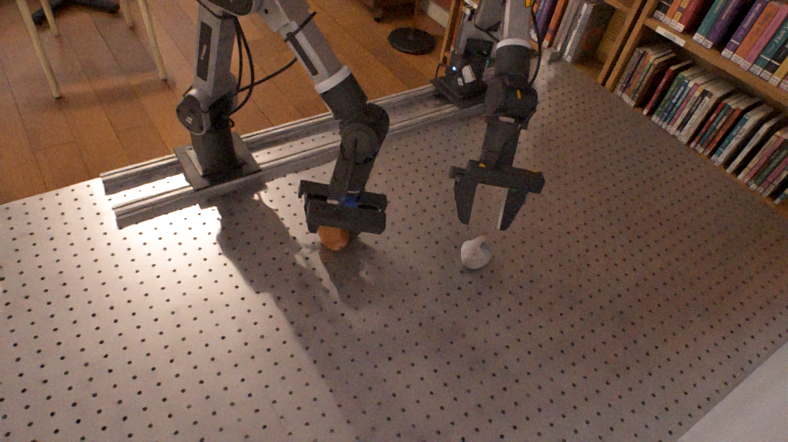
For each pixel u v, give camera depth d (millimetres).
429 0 3037
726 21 1557
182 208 928
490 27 1069
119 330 757
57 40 2439
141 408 687
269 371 744
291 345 775
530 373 794
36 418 662
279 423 696
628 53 1835
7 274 795
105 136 2042
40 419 662
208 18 728
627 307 905
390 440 700
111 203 915
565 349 831
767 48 1498
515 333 839
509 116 857
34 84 2201
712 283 968
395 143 1128
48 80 2107
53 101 2143
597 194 1099
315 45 700
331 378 748
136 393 699
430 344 806
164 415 685
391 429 710
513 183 810
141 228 887
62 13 2602
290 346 774
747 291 966
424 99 1256
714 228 1073
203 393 711
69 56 2367
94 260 833
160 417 682
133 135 2066
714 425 602
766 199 1647
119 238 867
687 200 1123
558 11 2028
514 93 832
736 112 1633
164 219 906
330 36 2784
